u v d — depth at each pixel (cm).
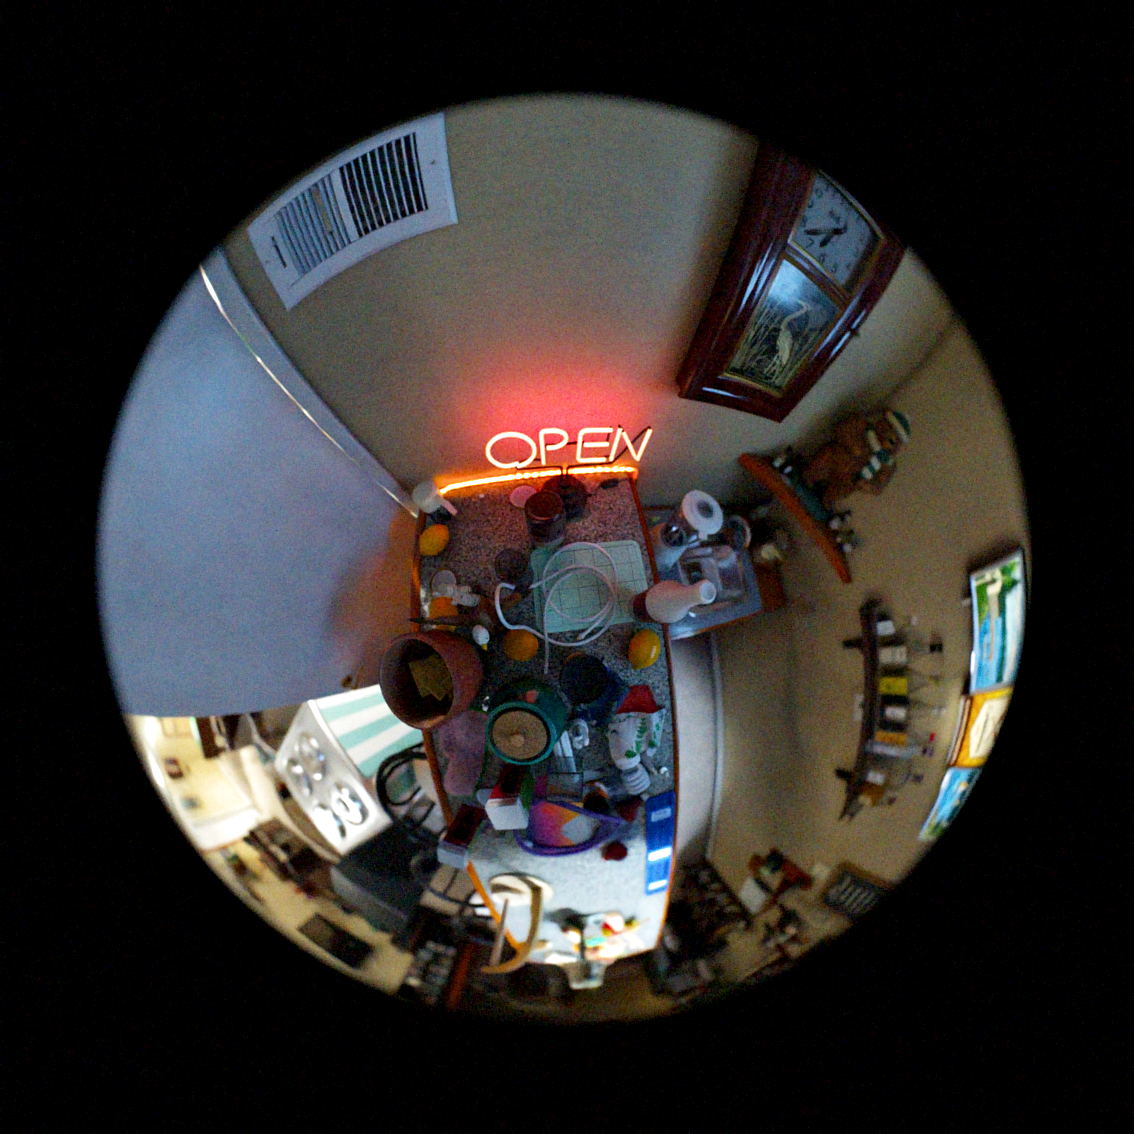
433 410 38.1
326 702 60.6
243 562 19.2
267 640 26.0
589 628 52.5
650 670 50.4
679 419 47.8
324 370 19.1
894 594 26.4
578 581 56.5
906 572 21.7
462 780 37.8
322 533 40.4
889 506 26.9
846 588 48.5
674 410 45.0
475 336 25.4
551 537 49.3
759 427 46.7
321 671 44.9
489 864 29.1
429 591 55.1
